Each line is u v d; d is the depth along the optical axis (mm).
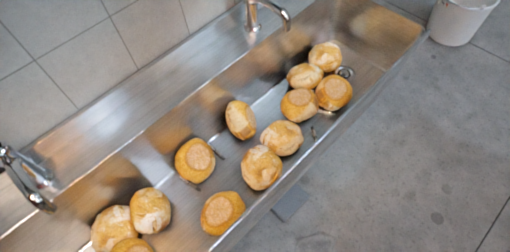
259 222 1468
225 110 909
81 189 695
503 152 1598
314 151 711
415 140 1652
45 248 709
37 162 692
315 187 1544
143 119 749
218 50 854
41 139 672
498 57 1916
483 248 1372
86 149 713
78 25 600
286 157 891
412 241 1398
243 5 874
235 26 899
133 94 775
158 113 756
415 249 1381
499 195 1487
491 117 1704
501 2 2163
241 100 938
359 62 1059
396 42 952
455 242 1389
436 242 1392
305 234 1432
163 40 762
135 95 782
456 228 1419
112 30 655
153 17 706
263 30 886
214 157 859
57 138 694
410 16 2129
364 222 1449
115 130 736
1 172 506
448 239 1397
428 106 1757
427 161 1589
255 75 924
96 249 737
